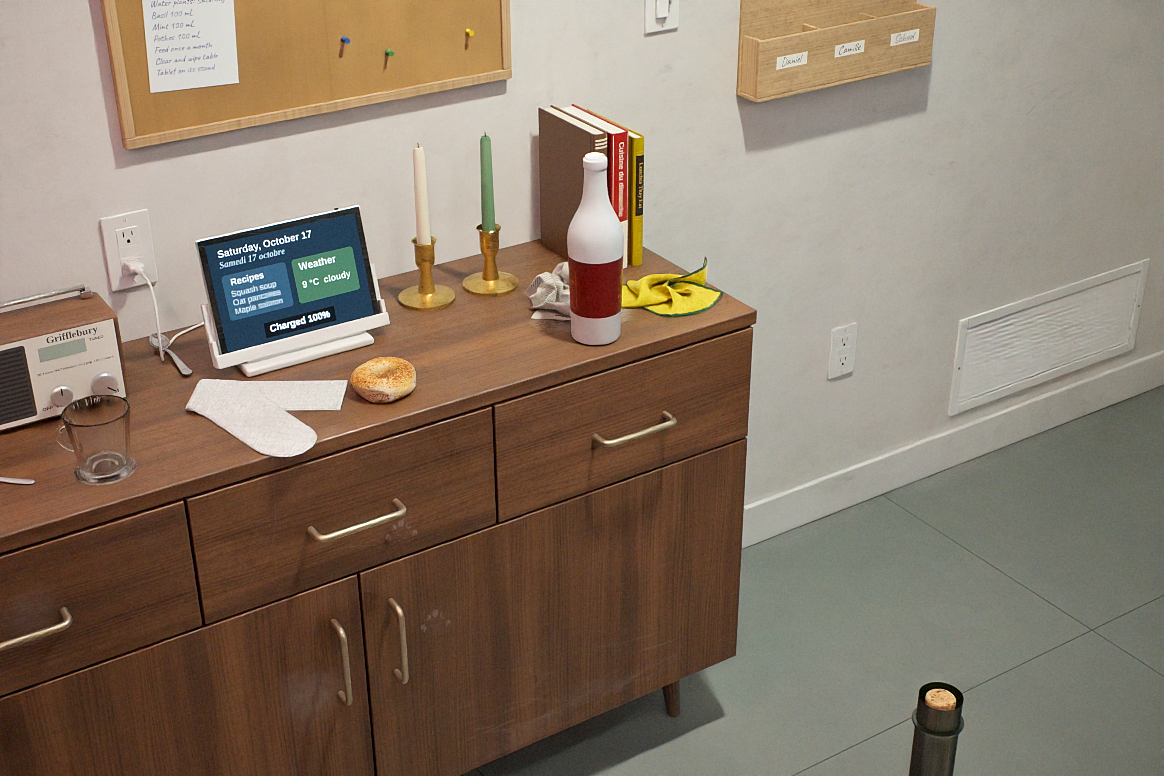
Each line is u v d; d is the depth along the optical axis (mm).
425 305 2373
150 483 1927
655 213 2755
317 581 2109
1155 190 3550
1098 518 3337
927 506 3383
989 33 3042
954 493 3430
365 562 2141
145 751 2064
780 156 2866
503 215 2575
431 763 2371
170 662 2029
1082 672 2872
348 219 2242
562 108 2517
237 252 2162
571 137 2432
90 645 1951
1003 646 2942
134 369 2204
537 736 2480
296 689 2165
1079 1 3149
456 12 2360
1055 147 3292
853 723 2748
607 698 2537
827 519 3339
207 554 1993
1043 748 2688
